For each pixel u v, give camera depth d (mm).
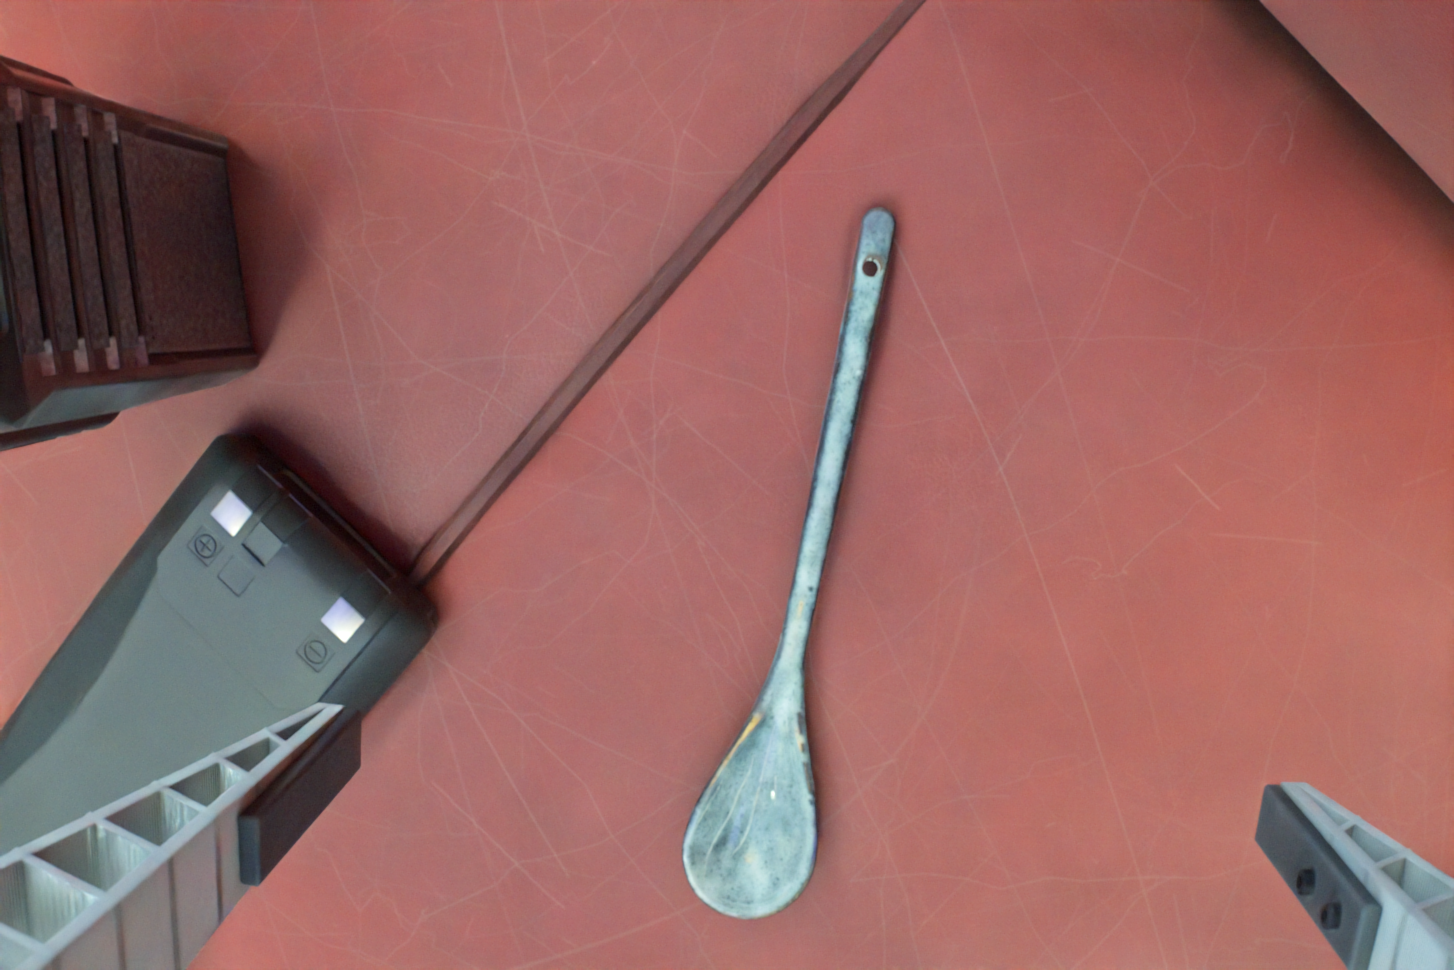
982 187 273
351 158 278
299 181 279
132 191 230
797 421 278
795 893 278
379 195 278
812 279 276
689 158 276
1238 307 274
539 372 282
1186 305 273
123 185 226
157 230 242
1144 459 276
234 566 267
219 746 270
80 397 207
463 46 275
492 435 284
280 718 269
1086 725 281
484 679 287
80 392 205
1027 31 272
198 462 273
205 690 269
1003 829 284
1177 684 280
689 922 289
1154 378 275
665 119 275
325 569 267
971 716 282
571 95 275
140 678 270
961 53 273
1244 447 275
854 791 284
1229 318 274
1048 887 285
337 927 293
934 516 279
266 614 267
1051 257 273
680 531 281
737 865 284
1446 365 275
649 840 287
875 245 269
